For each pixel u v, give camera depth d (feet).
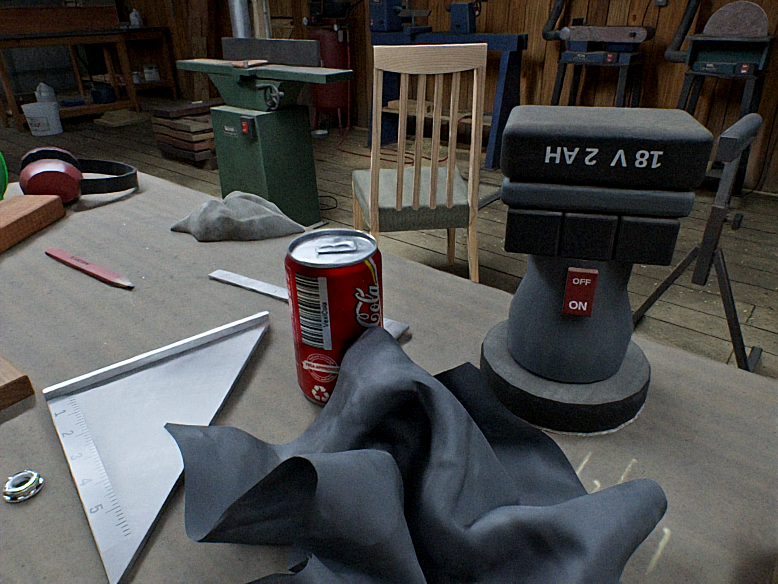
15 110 17.717
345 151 14.900
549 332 1.203
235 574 0.939
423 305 1.762
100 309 1.771
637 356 1.335
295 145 9.226
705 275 5.552
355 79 17.389
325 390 1.279
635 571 0.932
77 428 1.221
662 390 1.361
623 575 0.926
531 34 13.310
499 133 12.904
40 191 2.584
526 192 1.086
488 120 13.160
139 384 1.357
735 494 1.073
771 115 10.858
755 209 10.451
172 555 0.973
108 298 1.838
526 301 1.251
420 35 13.519
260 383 1.412
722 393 1.347
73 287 1.914
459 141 15.741
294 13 18.031
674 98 11.840
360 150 15.100
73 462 1.136
